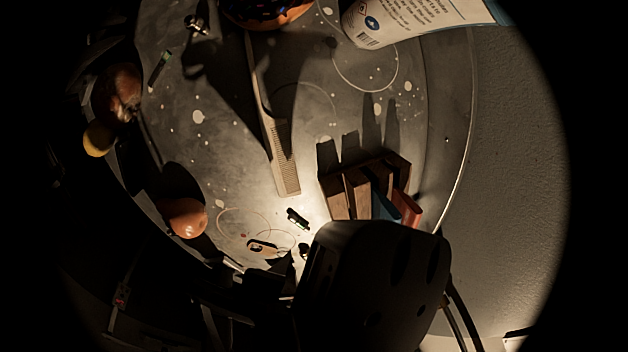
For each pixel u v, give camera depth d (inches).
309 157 7.57
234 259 12.50
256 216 9.44
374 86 5.69
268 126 6.06
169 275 43.15
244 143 6.58
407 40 3.99
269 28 3.23
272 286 3.26
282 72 4.98
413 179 9.75
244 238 10.67
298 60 4.74
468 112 3.66
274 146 6.66
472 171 5.22
